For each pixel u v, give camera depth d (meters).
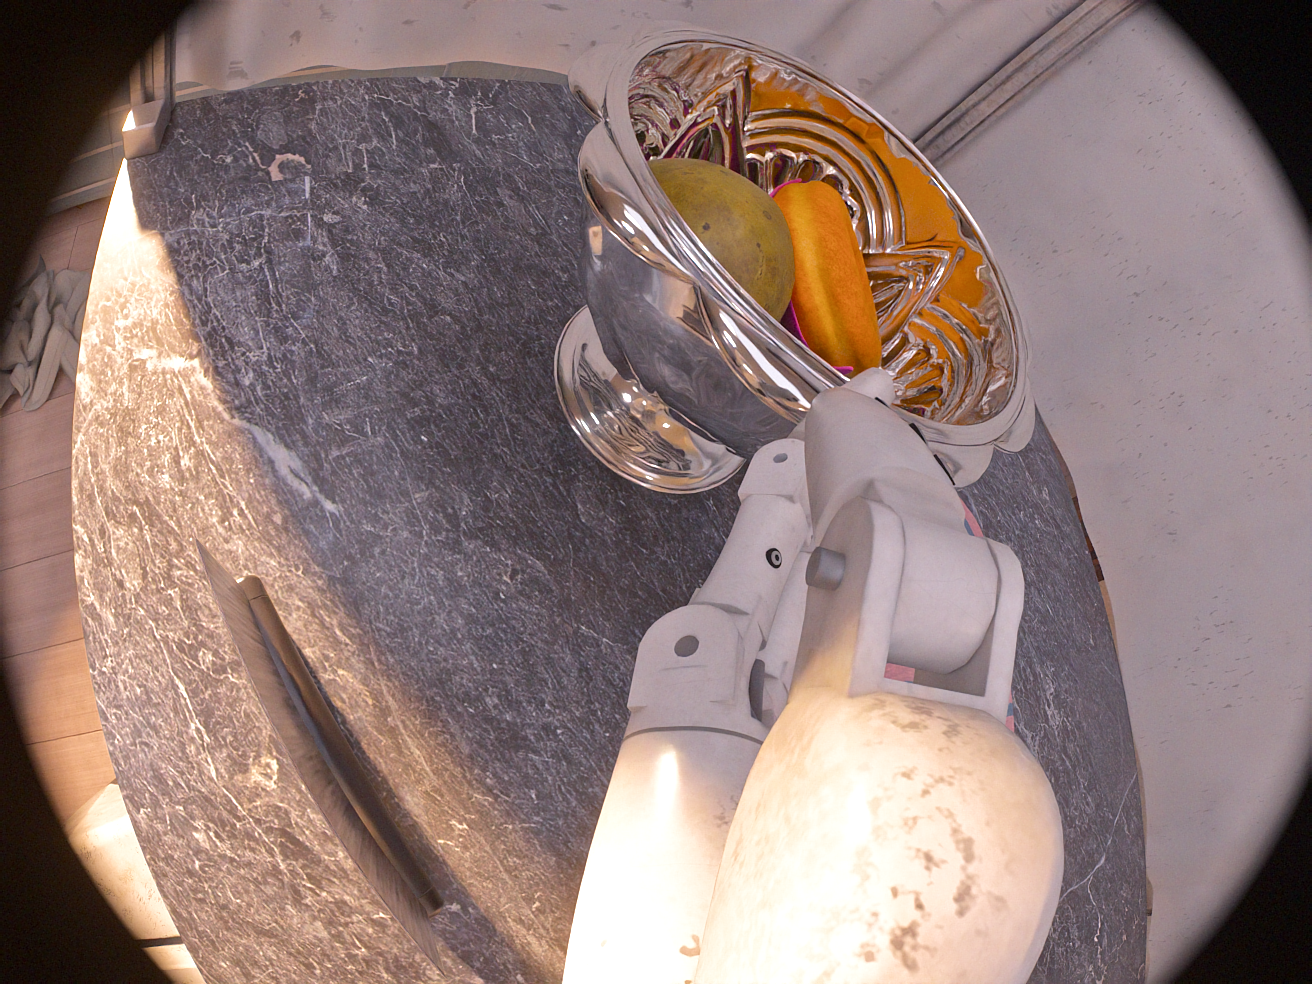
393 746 0.230
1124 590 0.558
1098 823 0.456
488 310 0.319
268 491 0.236
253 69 0.268
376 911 0.198
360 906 0.195
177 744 0.180
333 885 0.193
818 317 0.238
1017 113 0.535
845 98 0.263
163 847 0.158
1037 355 0.612
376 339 0.283
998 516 0.490
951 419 0.253
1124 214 0.465
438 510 0.274
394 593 0.252
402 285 0.299
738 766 0.077
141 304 0.218
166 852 0.158
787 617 0.119
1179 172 0.391
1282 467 0.371
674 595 0.318
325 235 0.284
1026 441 0.221
